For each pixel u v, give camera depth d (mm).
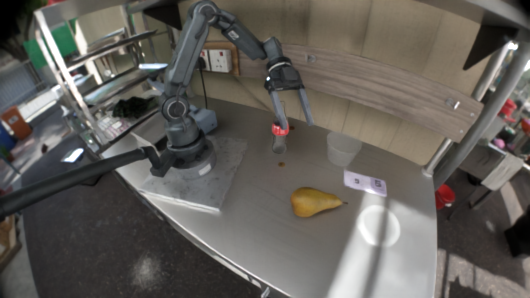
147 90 1169
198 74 982
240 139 639
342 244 403
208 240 412
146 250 1184
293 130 700
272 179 537
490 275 895
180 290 1018
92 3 428
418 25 378
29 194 125
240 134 685
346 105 703
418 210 453
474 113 328
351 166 572
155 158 404
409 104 431
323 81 530
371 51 518
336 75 495
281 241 413
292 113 846
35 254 984
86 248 1126
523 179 1612
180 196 477
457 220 1289
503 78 279
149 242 1229
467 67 272
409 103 429
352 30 494
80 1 342
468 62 267
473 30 289
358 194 498
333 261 377
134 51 1018
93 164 234
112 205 1438
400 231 414
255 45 413
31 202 128
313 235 421
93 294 897
